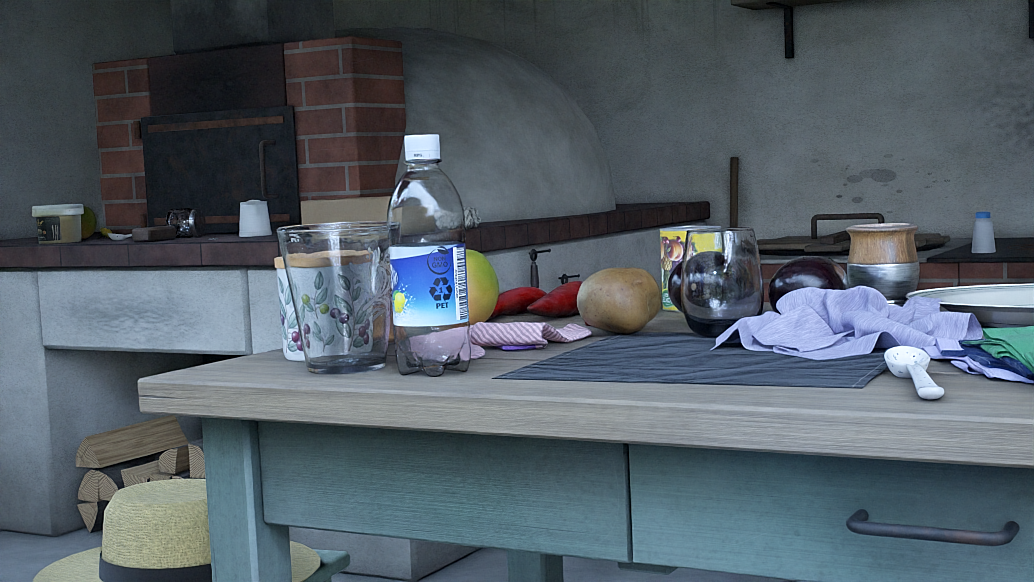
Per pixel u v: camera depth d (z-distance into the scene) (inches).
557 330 61.01
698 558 44.83
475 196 150.25
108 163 158.56
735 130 185.09
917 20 172.24
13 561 140.69
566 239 151.34
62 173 173.66
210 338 135.58
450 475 49.39
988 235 146.73
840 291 54.50
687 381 46.24
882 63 174.84
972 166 170.82
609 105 193.58
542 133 157.50
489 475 48.60
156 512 66.28
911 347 46.42
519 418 45.25
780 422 40.94
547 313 66.34
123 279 140.40
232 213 149.86
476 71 157.43
